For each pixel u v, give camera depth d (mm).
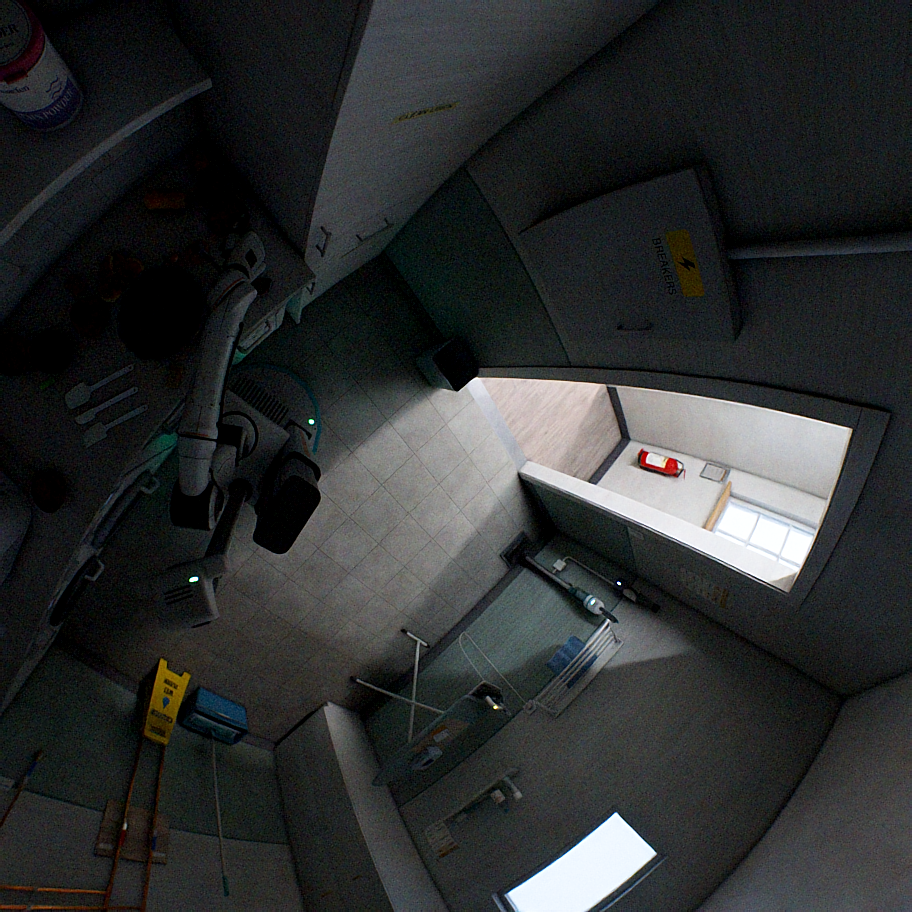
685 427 2359
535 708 1919
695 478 2353
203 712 1627
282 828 1505
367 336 1752
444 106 342
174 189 487
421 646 2716
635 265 599
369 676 2548
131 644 1474
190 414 452
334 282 1444
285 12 123
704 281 489
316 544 1992
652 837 953
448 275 1332
